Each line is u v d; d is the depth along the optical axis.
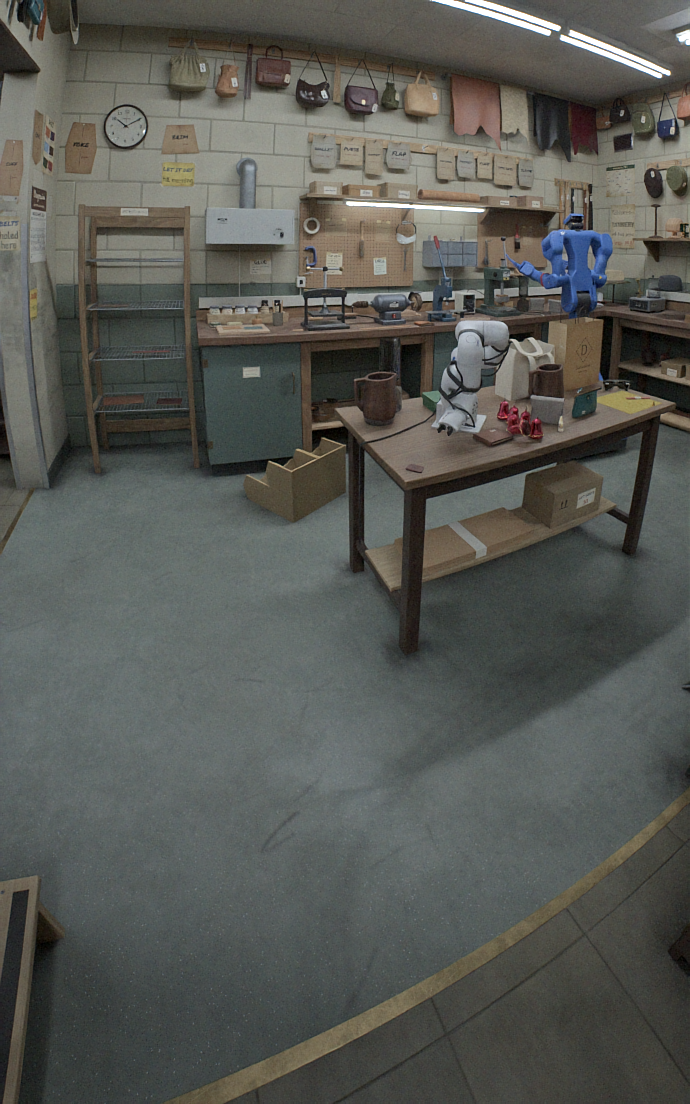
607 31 2.822
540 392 1.741
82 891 0.413
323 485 2.325
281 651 1.290
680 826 0.565
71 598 1.356
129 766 0.749
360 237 3.444
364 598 1.603
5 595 1.261
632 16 2.559
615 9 2.505
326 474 2.345
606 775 0.757
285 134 3.239
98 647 1.153
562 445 1.456
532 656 1.255
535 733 0.938
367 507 2.325
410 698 1.107
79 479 2.284
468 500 2.392
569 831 0.620
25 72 2.031
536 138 4.154
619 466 2.667
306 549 1.923
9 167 2.028
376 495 2.457
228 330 2.642
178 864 0.523
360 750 0.910
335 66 3.313
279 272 3.255
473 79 3.732
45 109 2.263
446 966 0.361
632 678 1.082
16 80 2.014
